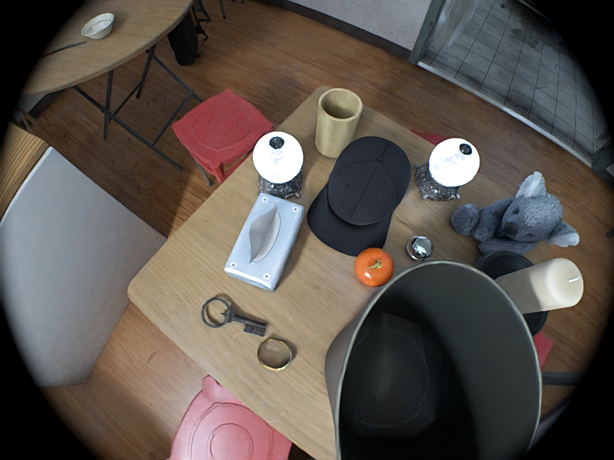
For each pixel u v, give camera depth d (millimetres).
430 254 548
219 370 484
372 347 423
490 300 275
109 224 933
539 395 221
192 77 1748
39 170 613
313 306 533
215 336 505
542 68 1999
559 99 1867
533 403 225
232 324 515
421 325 419
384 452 345
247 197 613
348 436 349
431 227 604
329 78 1781
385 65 1856
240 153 990
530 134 1698
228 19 2001
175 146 1540
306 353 501
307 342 509
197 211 596
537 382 228
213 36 1916
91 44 809
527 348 244
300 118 701
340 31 1981
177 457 636
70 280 842
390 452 345
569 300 273
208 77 1751
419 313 398
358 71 1819
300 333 514
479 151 1615
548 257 1379
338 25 1951
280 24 1989
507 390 265
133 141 1546
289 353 500
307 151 665
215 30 1944
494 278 397
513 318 256
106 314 1085
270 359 495
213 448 652
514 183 1543
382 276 498
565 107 1839
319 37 1942
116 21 857
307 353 501
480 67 1919
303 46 1896
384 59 1880
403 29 1720
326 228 577
